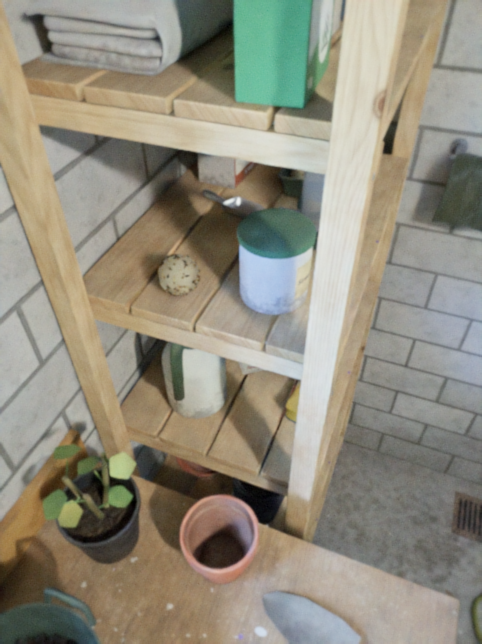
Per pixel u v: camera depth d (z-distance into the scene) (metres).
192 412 1.018
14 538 0.814
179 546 0.856
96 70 0.577
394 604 0.788
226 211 0.935
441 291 1.375
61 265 0.706
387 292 1.445
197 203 0.976
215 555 0.839
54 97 0.568
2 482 0.781
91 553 0.783
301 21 0.439
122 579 0.819
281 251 0.667
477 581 1.617
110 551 0.784
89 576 0.823
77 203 0.778
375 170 0.473
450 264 1.312
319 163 0.498
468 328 1.421
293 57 0.461
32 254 0.714
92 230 0.833
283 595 0.792
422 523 1.753
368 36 0.375
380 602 0.790
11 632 0.670
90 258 0.848
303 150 0.496
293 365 0.712
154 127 0.542
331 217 0.487
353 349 1.174
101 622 0.775
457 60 1.010
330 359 0.618
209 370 0.950
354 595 0.798
